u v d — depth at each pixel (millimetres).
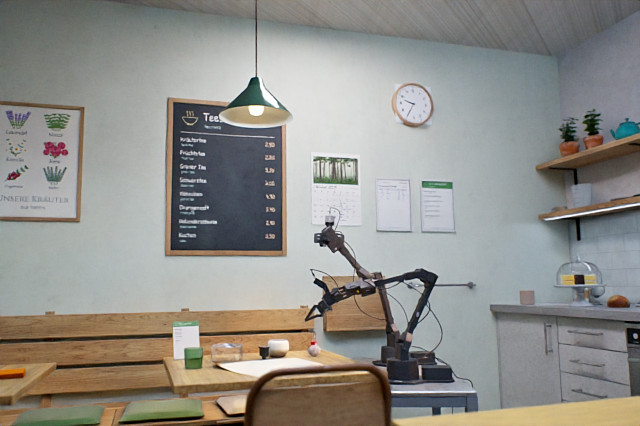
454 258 3407
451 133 3506
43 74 2862
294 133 3210
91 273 2814
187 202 2986
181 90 3054
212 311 2914
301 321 3042
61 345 2694
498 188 3556
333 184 3235
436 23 3301
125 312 2837
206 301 2958
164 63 3045
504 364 3342
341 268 3193
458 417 1315
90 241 2830
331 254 3186
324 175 3226
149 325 2818
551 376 2951
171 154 2986
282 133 3178
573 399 2794
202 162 3034
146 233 2912
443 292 3358
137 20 3031
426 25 3325
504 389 3337
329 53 3333
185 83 3065
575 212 3282
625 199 2937
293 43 3275
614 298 2796
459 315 3370
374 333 3203
